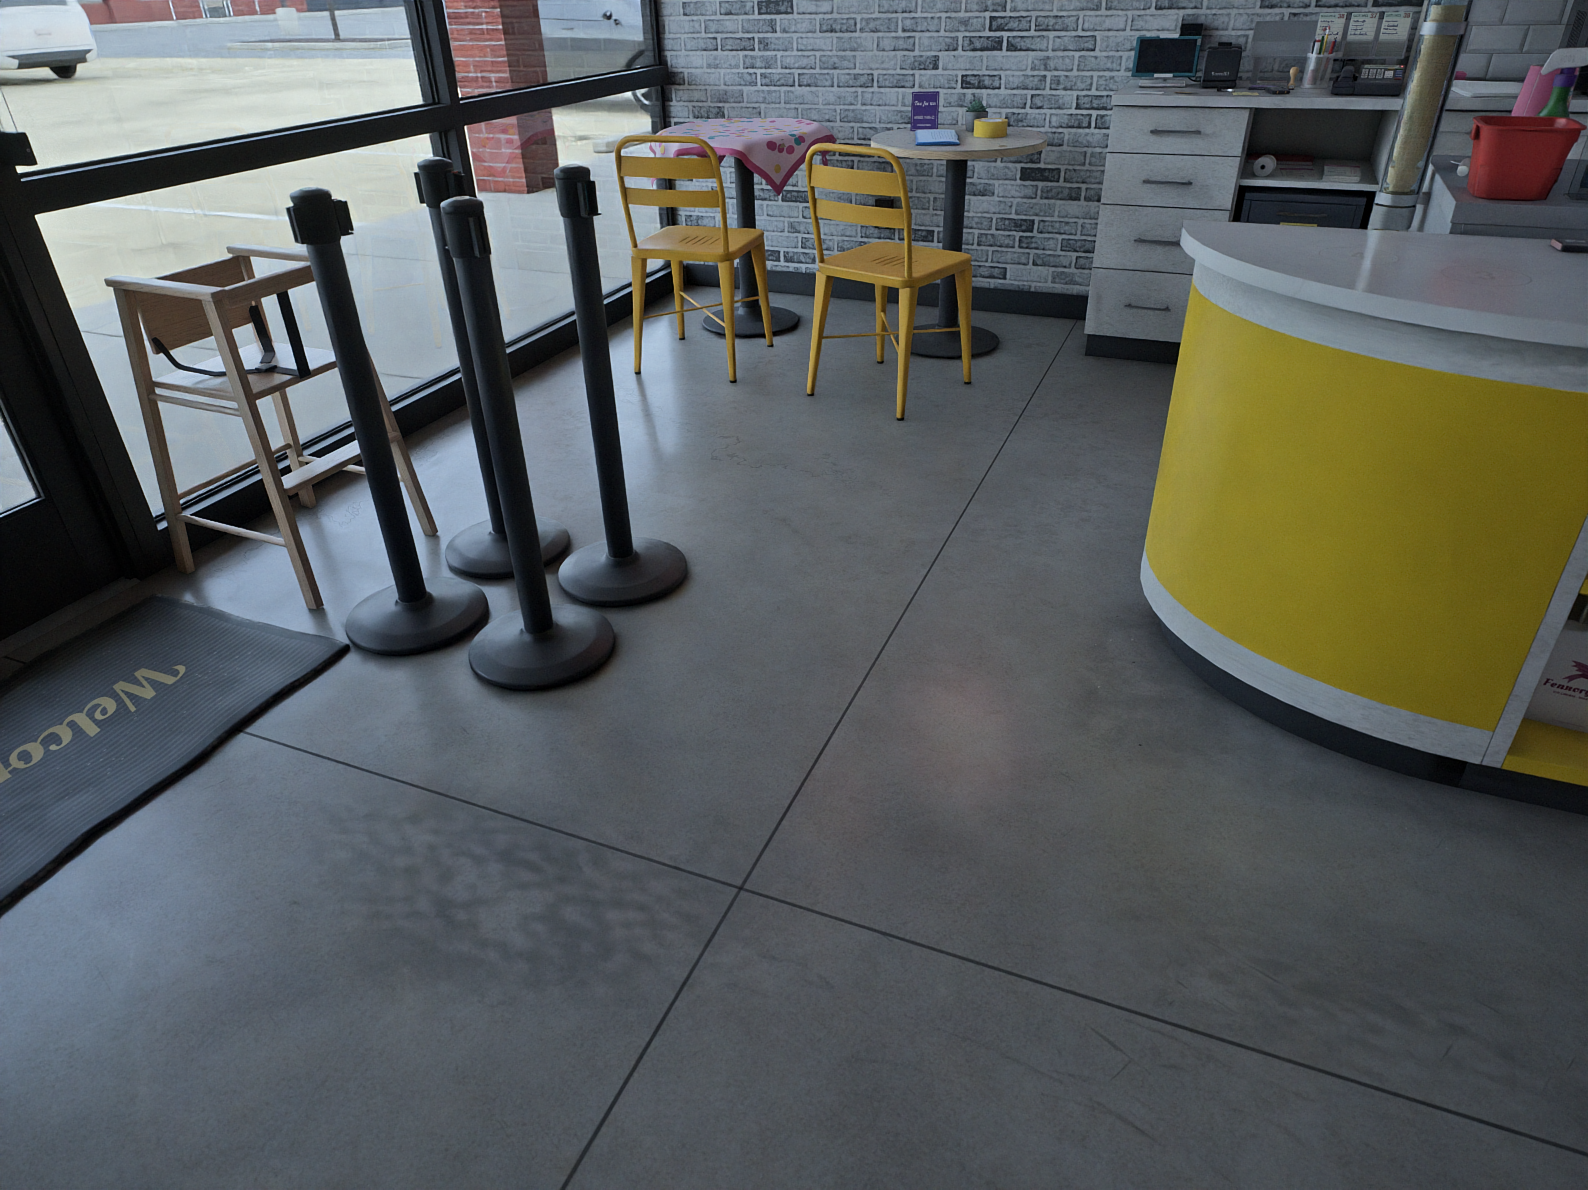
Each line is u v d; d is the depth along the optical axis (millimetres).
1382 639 1702
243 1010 1480
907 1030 1425
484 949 1562
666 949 1554
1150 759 1894
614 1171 1268
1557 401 1420
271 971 1538
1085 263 4116
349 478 3058
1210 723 1979
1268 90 3238
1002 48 3855
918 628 2288
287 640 2293
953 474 2974
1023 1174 1252
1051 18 3744
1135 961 1514
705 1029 1435
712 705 2067
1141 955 1522
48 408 2318
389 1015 1467
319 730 2030
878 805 1809
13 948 1587
